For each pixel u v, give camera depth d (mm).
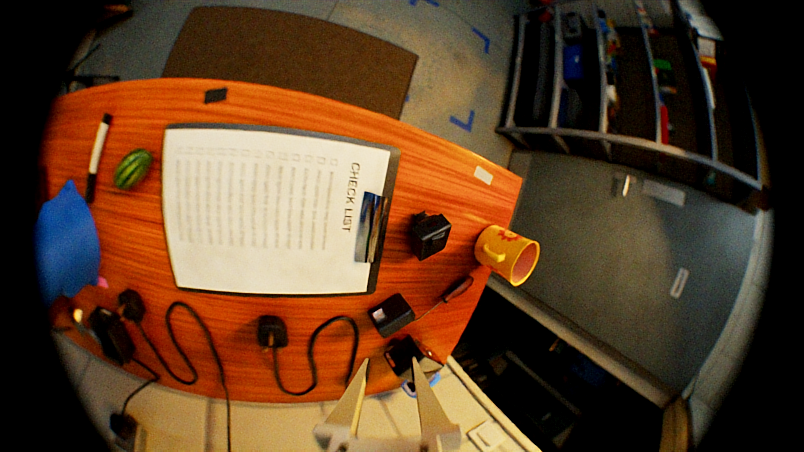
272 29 648
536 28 1059
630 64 650
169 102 117
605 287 861
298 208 236
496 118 1456
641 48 491
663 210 562
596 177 983
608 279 853
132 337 124
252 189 204
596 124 1060
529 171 1469
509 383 2981
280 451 208
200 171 165
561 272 1159
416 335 417
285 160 212
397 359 346
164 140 128
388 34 924
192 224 175
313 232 254
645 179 669
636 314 631
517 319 2911
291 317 278
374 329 358
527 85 1236
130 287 127
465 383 531
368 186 268
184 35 383
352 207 267
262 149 196
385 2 823
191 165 157
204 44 489
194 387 209
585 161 1051
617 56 730
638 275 677
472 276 432
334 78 907
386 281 334
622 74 750
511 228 1585
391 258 324
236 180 191
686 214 414
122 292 116
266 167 204
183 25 342
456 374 573
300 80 836
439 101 1212
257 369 273
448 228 289
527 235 1446
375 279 319
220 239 199
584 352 889
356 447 71
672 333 369
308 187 234
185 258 177
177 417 129
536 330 3909
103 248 87
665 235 544
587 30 796
